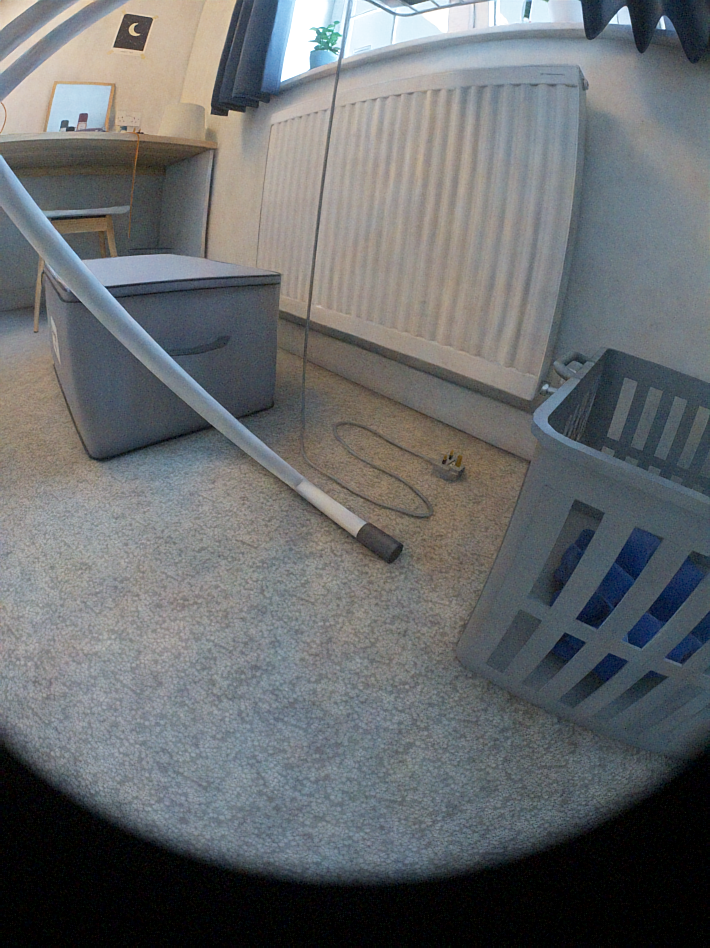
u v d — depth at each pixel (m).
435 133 0.631
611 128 0.475
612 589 0.305
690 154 0.387
